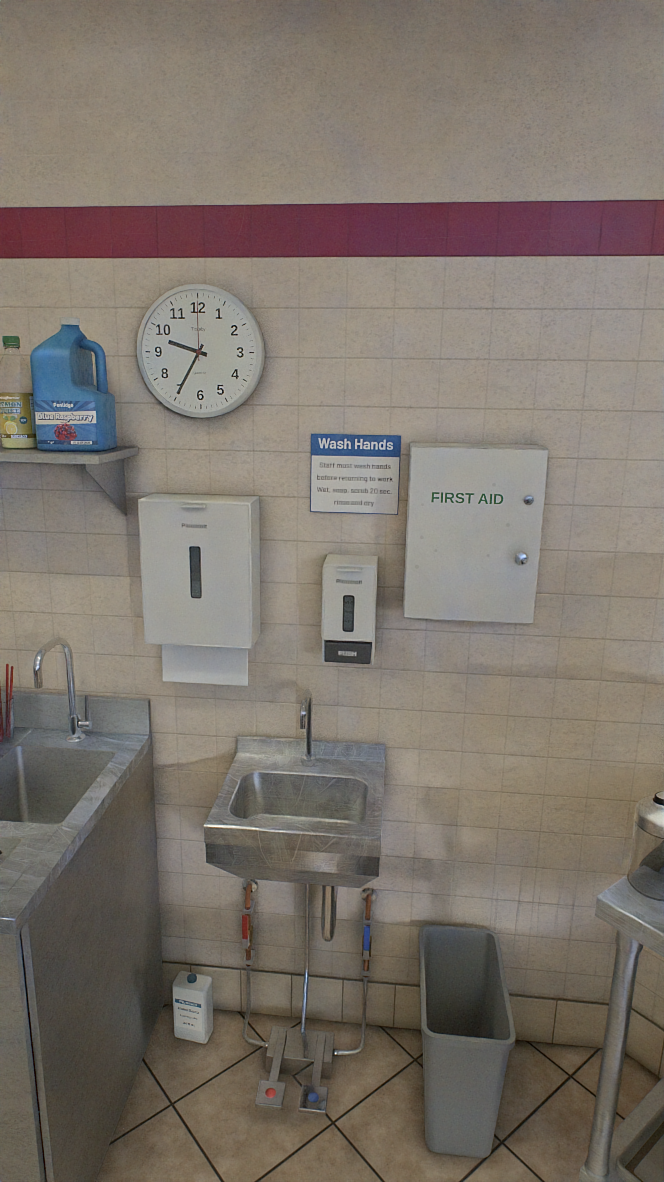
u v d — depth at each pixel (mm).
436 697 1932
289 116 1630
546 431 1736
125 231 1726
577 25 1530
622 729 1898
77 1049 1628
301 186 1663
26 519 1933
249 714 2003
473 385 1729
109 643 1996
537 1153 1841
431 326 1706
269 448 1817
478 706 1925
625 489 1749
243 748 2012
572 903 2039
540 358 1698
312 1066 2024
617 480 1746
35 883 1424
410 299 1697
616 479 1746
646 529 1767
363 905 2113
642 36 1522
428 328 1708
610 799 1950
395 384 1747
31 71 1664
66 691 2046
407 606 1742
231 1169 1794
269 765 1954
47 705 2041
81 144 1691
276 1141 1862
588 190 1602
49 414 1650
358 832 1665
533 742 1933
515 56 1555
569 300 1661
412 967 2148
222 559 1777
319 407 1780
